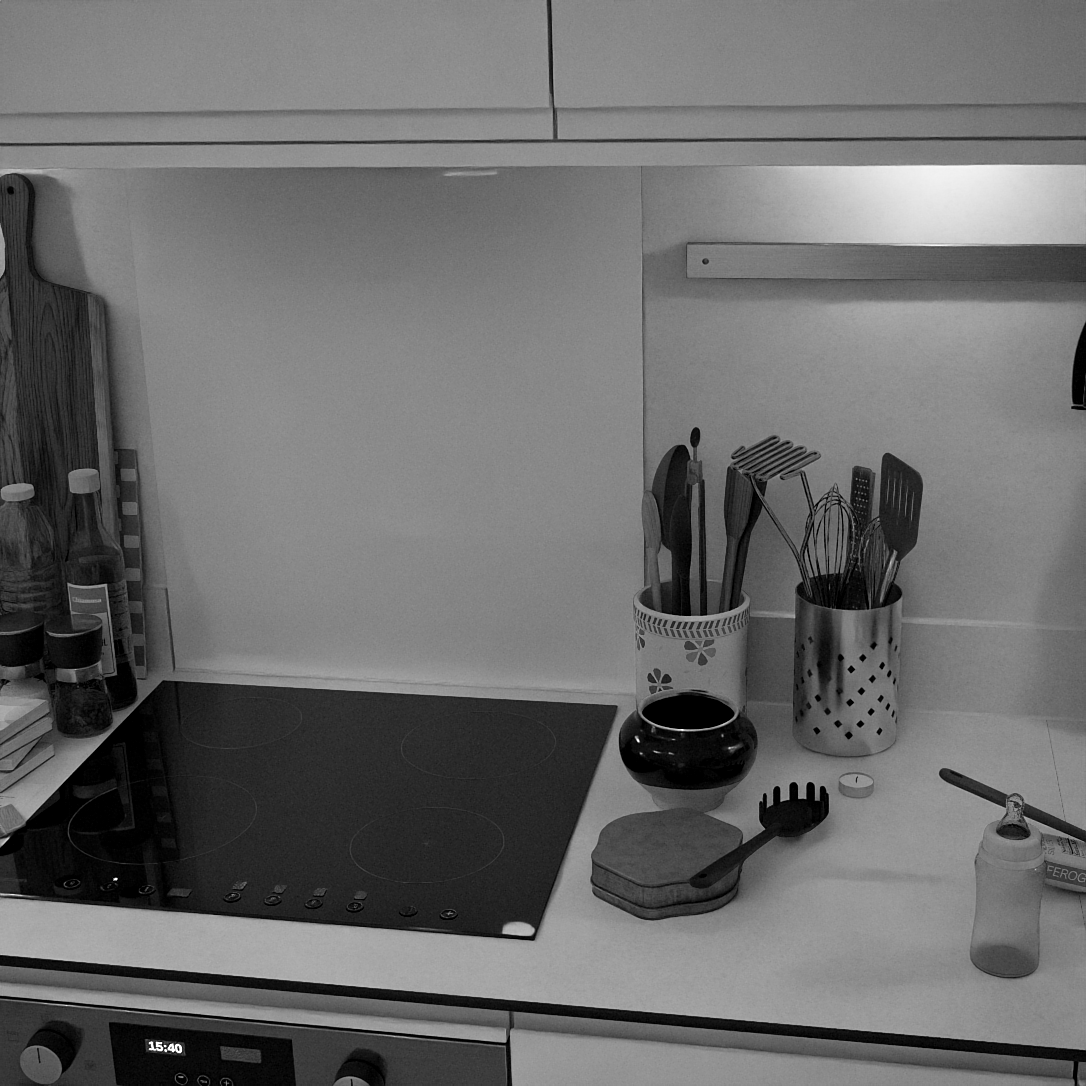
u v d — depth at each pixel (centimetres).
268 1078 166.1
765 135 158.9
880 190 192.5
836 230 194.8
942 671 208.2
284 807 190.6
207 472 218.4
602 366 204.3
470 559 215.6
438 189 201.1
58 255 213.5
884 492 192.6
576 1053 158.6
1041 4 149.4
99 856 181.4
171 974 161.8
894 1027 150.3
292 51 163.0
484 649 219.2
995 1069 152.7
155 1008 166.0
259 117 167.2
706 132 159.8
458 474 212.2
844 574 203.6
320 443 214.3
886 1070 153.0
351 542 217.9
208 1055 166.5
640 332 202.1
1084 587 202.8
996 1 150.0
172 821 188.2
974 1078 151.6
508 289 203.4
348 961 162.3
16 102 169.7
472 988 157.6
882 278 194.1
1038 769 195.3
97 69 167.1
